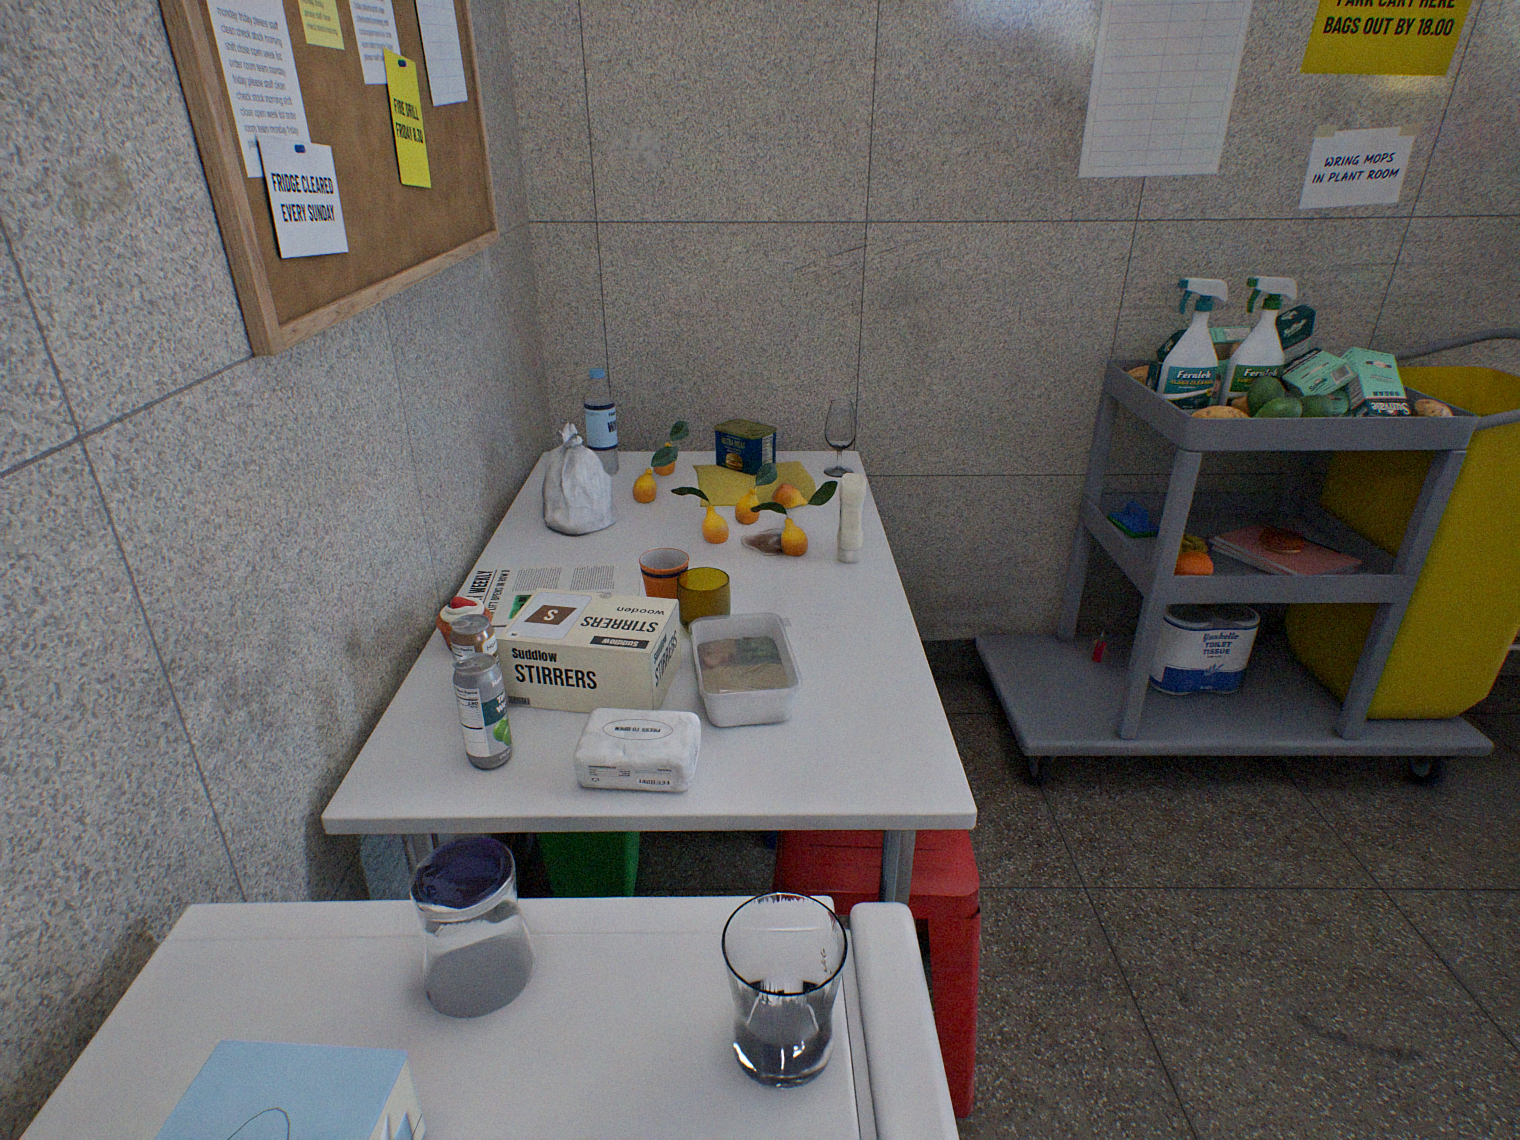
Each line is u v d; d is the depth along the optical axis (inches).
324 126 39.64
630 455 79.72
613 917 27.84
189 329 30.96
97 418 26.64
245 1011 25.05
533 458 79.55
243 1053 20.75
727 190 77.61
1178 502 69.29
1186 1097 57.47
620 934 27.29
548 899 28.51
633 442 87.79
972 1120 56.03
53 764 24.97
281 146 35.69
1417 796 82.73
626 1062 23.63
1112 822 79.40
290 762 37.50
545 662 44.23
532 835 76.89
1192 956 66.92
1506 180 78.09
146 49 29.05
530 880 73.30
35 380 24.40
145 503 28.67
